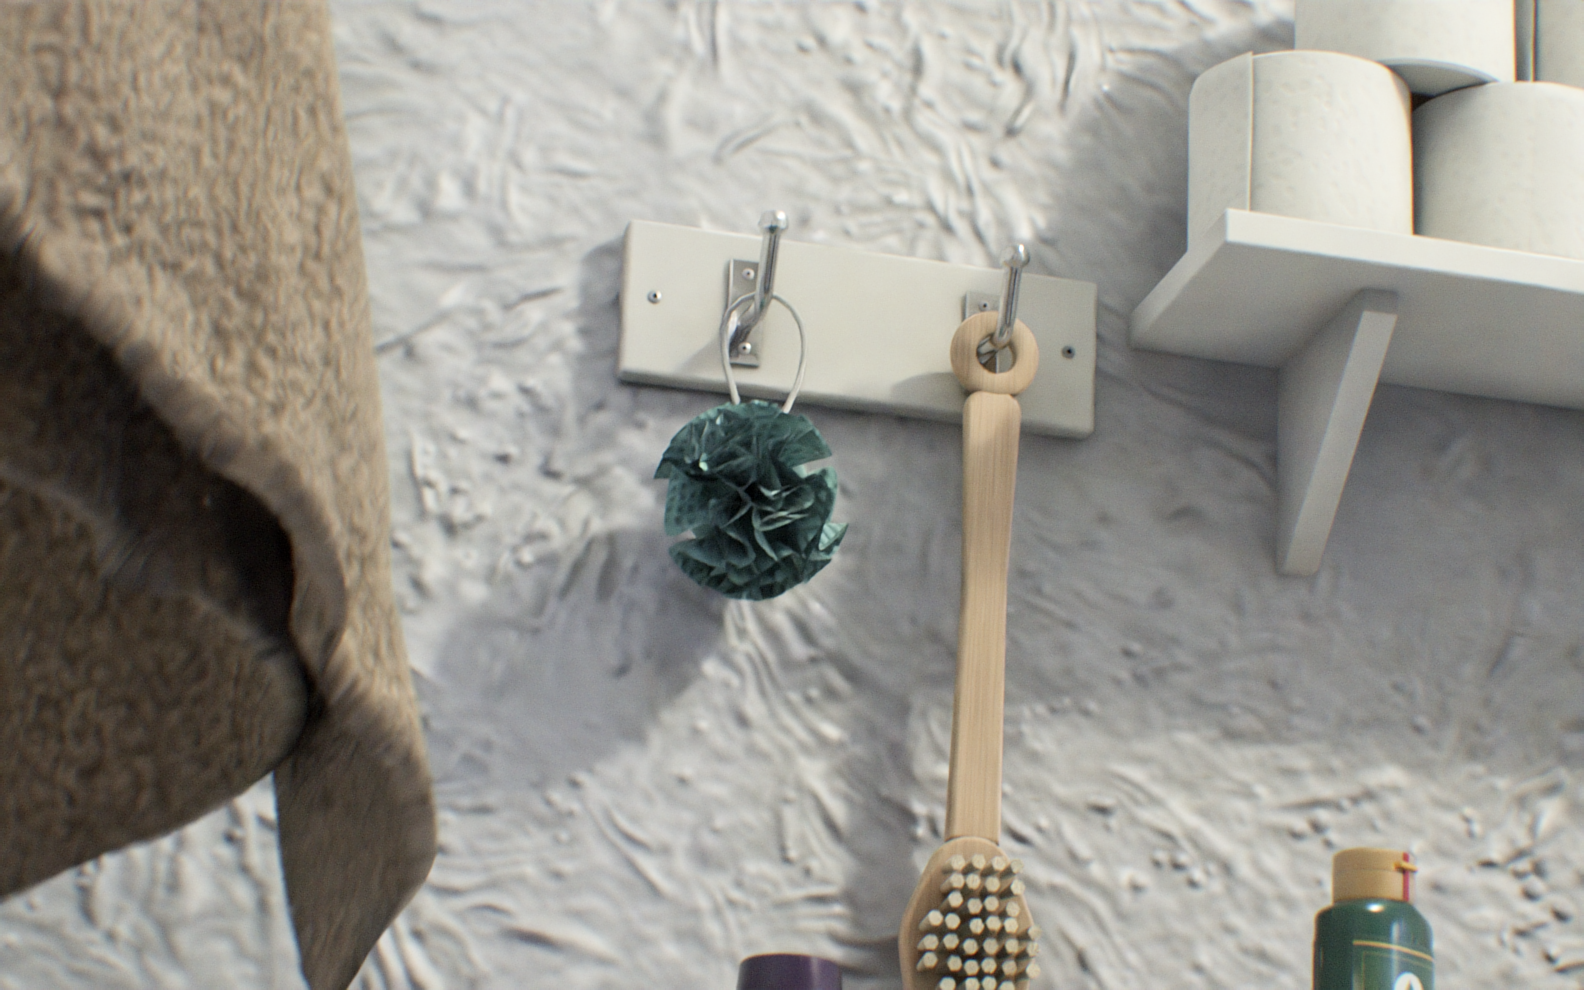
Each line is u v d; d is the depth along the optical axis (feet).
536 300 6.482
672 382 6.464
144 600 1.908
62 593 1.908
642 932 6.206
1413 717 6.631
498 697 6.265
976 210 6.721
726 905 6.252
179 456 1.754
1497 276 6.354
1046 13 6.867
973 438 6.435
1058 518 6.586
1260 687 6.581
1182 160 6.844
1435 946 6.516
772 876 6.284
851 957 6.274
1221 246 6.277
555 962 6.159
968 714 6.311
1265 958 6.439
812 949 6.263
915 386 6.538
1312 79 6.464
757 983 5.814
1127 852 6.438
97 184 1.532
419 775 1.733
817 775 6.352
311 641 1.672
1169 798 6.483
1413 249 6.332
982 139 6.764
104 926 6.009
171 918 6.037
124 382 1.732
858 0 6.788
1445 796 6.602
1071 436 6.616
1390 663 6.651
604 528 6.392
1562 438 6.858
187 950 6.028
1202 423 6.701
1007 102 6.797
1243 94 6.485
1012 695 6.472
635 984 6.178
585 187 6.563
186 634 1.908
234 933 6.053
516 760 6.241
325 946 1.863
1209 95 6.548
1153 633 6.565
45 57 1.536
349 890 1.844
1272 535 6.670
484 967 6.130
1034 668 6.496
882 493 6.525
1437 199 6.558
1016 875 6.381
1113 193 6.792
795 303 6.532
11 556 1.916
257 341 1.608
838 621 6.439
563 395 6.444
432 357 6.410
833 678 6.408
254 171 1.648
